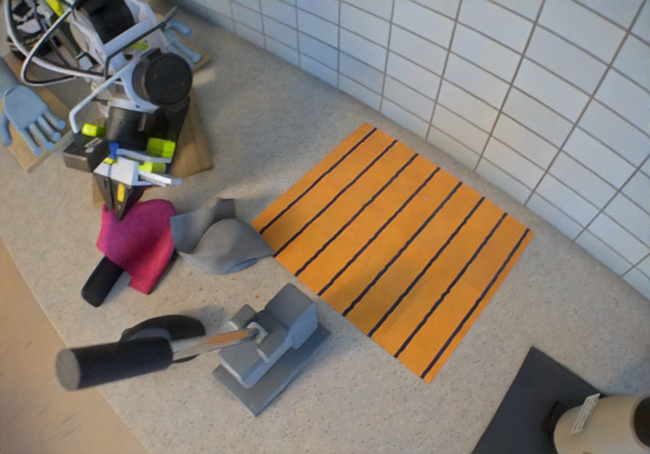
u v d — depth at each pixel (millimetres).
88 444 1254
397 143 699
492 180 659
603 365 517
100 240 523
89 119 741
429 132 686
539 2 397
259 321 449
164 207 600
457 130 638
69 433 1267
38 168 684
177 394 503
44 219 629
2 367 1365
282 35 759
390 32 585
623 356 521
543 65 453
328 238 611
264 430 485
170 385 508
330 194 648
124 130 482
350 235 614
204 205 640
